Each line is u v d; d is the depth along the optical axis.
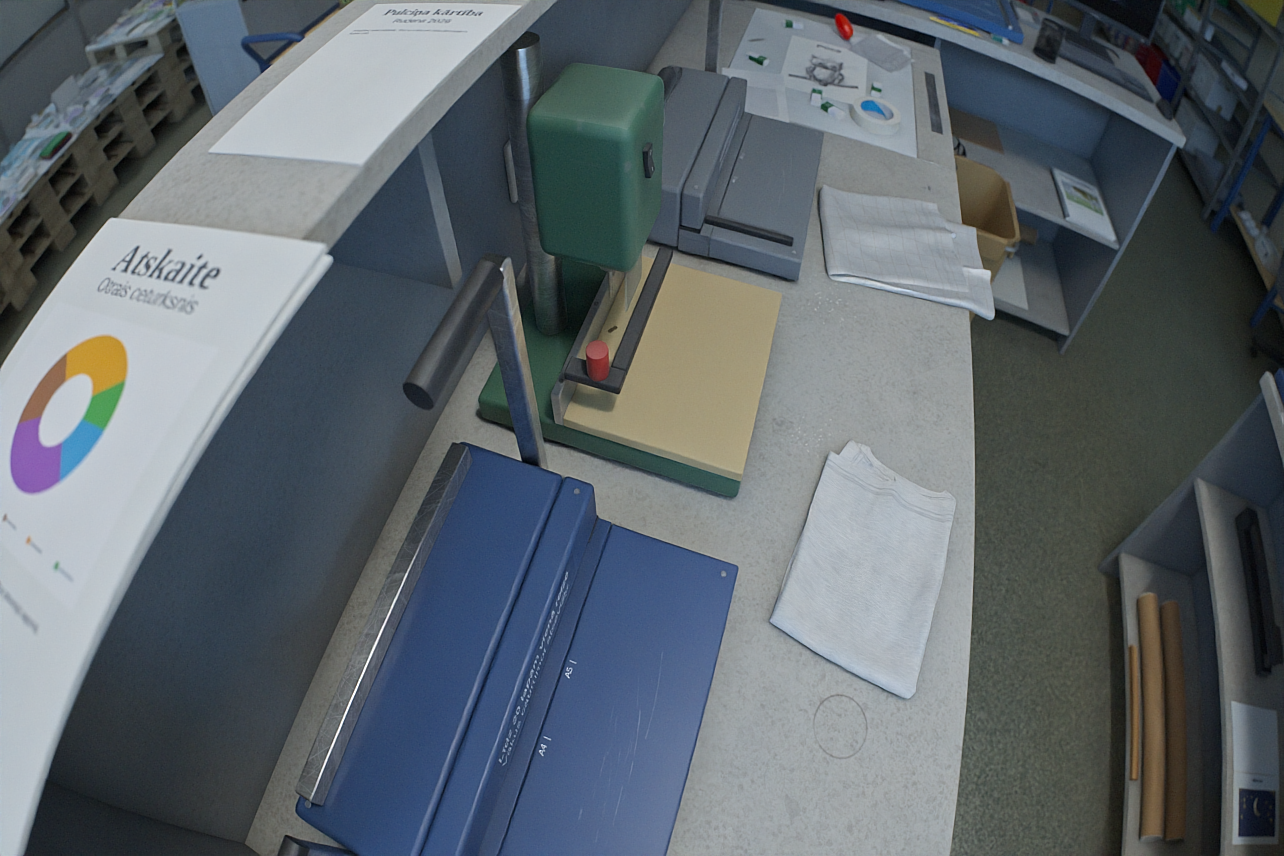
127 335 0.242
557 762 0.554
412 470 0.769
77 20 3.281
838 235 0.971
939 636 0.656
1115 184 1.748
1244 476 1.145
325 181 0.304
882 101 1.220
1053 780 1.344
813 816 0.564
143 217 0.303
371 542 0.705
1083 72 1.416
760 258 0.922
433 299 0.722
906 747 0.595
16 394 0.226
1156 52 3.360
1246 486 1.161
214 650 0.466
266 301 0.248
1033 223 2.276
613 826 0.524
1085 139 1.915
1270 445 1.042
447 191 0.687
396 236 0.473
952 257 0.972
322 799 0.462
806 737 0.605
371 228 0.474
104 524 0.190
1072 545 1.694
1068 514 1.750
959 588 0.684
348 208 0.307
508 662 0.537
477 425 0.803
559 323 0.812
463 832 0.462
